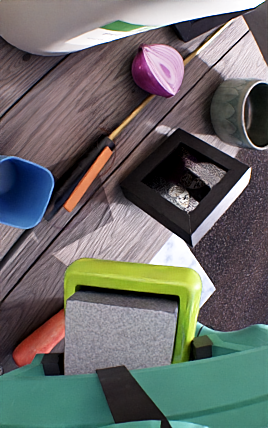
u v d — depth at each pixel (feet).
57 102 1.307
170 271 0.545
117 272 0.534
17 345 1.530
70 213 1.492
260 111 1.828
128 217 1.668
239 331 1.924
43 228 1.441
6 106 1.198
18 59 1.161
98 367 0.480
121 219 1.649
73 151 1.413
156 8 0.569
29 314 1.520
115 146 1.515
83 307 0.482
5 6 0.822
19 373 0.453
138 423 0.214
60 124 1.344
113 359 0.476
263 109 1.804
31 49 1.081
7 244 1.369
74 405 0.318
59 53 1.137
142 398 0.273
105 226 1.611
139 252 1.772
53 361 0.508
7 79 1.165
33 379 0.382
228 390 0.313
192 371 0.371
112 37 0.869
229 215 6.518
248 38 1.763
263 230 7.381
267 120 1.799
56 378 0.385
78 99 1.351
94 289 0.561
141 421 0.216
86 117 1.396
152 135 1.603
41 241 1.453
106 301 0.494
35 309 1.531
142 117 1.544
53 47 1.017
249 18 2.860
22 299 1.478
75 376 0.391
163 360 0.464
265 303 8.559
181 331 0.515
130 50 1.402
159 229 1.800
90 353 0.482
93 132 1.436
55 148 1.365
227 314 7.601
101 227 1.600
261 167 6.684
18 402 0.323
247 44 1.771
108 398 0.284
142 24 0.702
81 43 0.939
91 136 1.436
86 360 0.483
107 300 0.500
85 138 1.424
